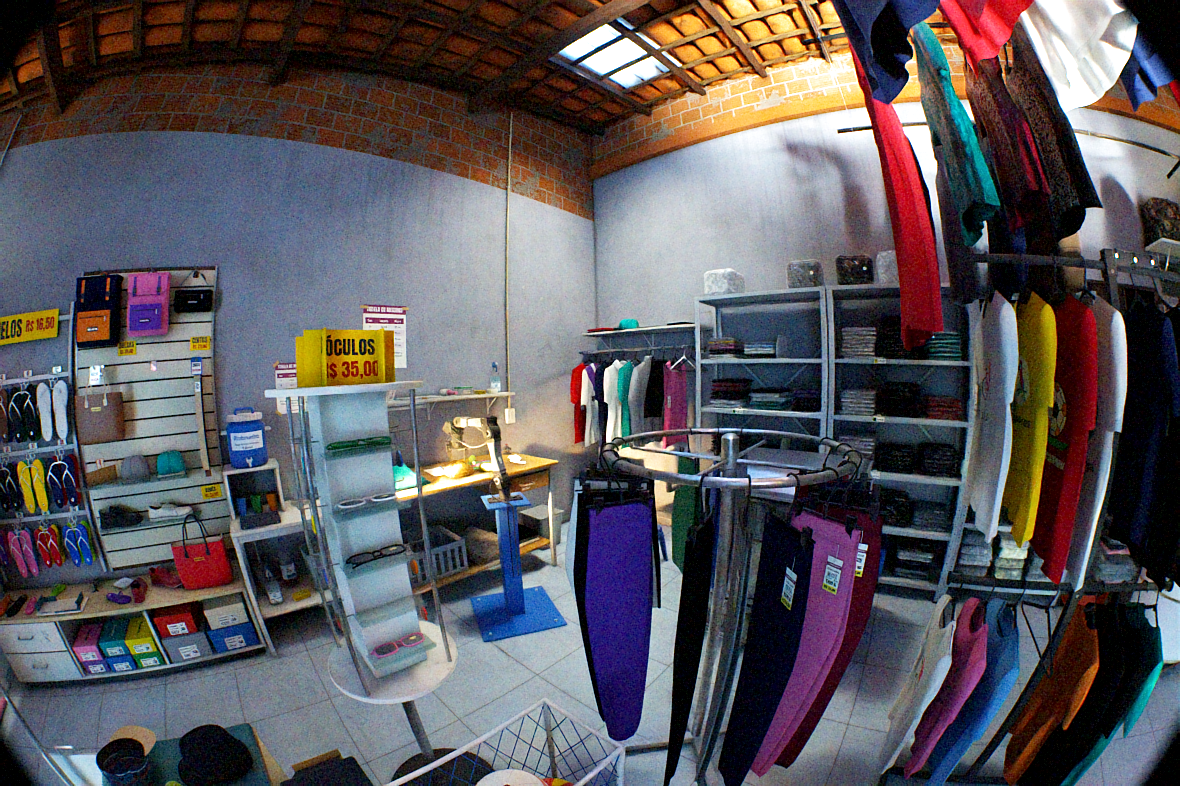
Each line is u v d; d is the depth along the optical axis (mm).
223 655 1223
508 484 2123
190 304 1353
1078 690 276
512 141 2940
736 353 2701
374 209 2179
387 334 785
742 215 2789
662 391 3026
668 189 3189
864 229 2190
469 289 2800
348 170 1992
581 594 1058
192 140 1171
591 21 1677
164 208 1166
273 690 1186
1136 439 325
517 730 1259
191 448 1451
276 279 1781
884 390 2158
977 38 234
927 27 417
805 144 2336
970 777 505
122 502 1101
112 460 1073
